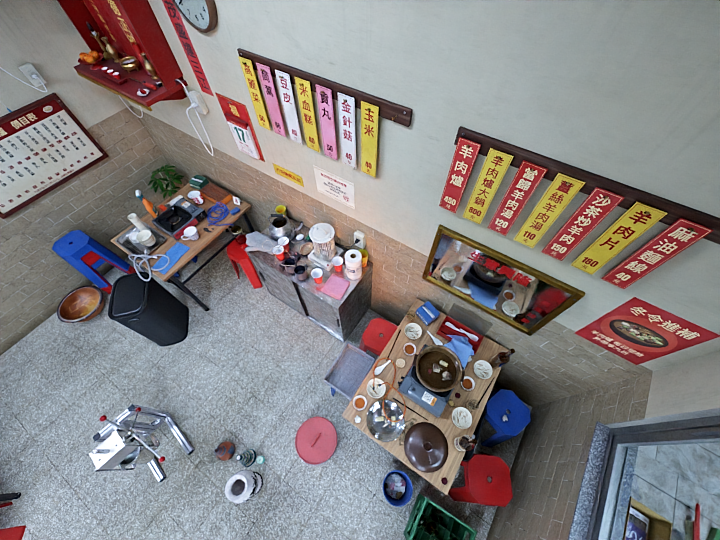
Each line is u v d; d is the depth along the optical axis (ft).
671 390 4.273
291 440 7.904
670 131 2.650
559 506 5.159
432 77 3.466
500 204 4.039
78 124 8.067
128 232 8.424
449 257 5.575
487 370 6.368
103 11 6.165
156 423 7.980
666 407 4.200
